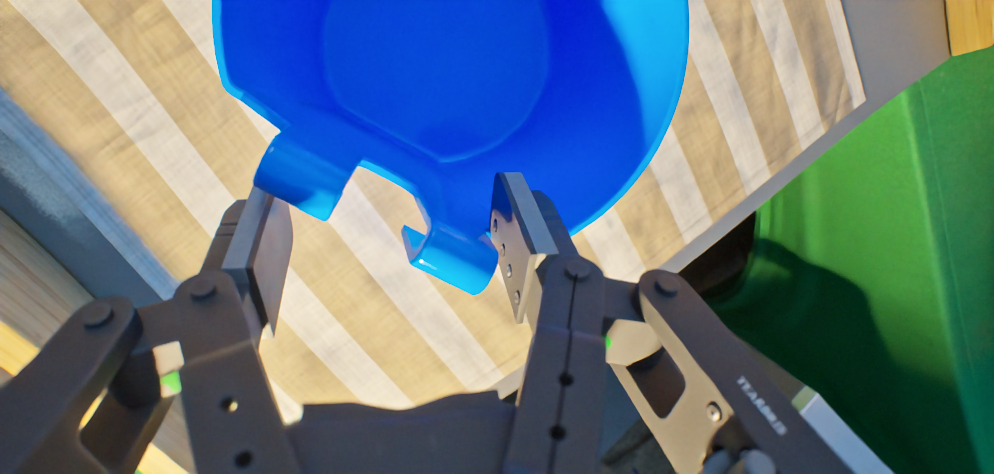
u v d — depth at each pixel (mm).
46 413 59
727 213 268
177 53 187
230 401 61
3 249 179
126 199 199
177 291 80
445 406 70
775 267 623
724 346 80
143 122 192
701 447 77
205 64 191
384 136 210
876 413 562
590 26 187
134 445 75
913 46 264
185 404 58
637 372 98
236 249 93
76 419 62
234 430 56
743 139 254
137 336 76
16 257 182
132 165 196
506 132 223
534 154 202
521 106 221
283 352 236
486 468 61
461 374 260
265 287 98
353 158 121
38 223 195
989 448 440
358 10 195
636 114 164
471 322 252
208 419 57
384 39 201
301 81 174
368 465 60
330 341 239
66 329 71
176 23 184
